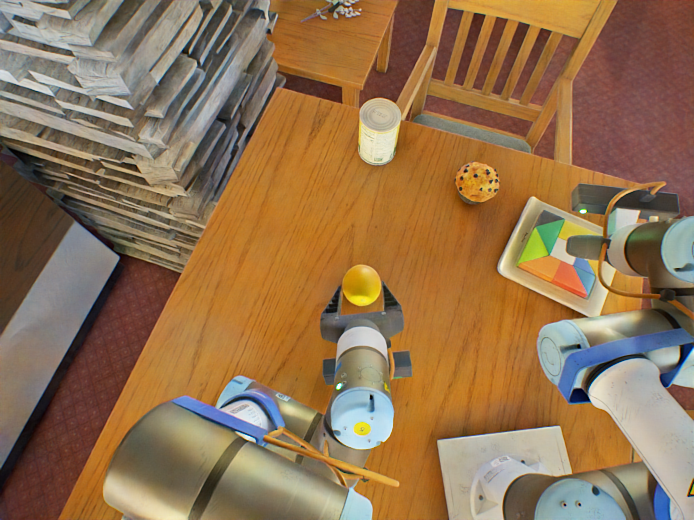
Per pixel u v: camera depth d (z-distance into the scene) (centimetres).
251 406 44.6
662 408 33.7
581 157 176.6
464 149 87.3
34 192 106.6
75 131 81.7
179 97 77.1
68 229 121.3
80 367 141.2
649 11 212.1
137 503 27.2
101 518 61.2
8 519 123.8
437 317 73.5
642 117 185.4
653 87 192.3
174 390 68.3
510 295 75.2
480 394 68.7
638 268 46.8
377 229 79.9
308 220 80.5
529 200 80.5
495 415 67.5
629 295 44.5
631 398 35.4
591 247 56.0
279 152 86.4
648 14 211.2
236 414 40.1
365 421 42.4
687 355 39.4
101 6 54.5
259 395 47.3
